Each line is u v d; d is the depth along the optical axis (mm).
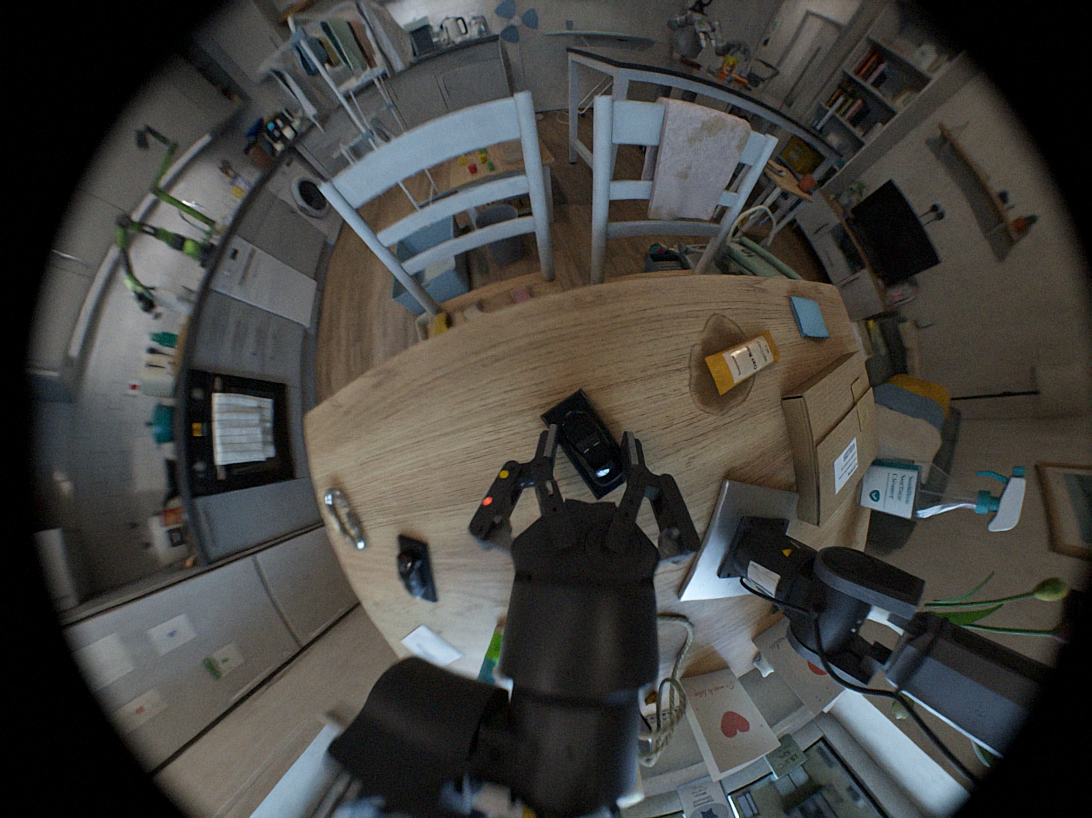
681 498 130
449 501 201
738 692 139
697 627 197
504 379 202
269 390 562
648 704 180
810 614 67
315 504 785
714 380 191
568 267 954
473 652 199
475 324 203
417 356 203
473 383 202
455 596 200
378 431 203
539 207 288
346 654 380
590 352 202
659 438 200
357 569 202
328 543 747
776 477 198
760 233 809
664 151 159
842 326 199
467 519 201
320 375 965
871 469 167
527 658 52
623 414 201
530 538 110
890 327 445
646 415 201
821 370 194
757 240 949
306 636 339
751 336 200
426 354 203
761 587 130
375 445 203
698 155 157
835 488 156
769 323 200
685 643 196
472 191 228
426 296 425
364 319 964
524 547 106
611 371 201
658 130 132
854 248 580
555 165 967
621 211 957
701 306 201
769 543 148
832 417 161
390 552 201
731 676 175
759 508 188
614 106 103
